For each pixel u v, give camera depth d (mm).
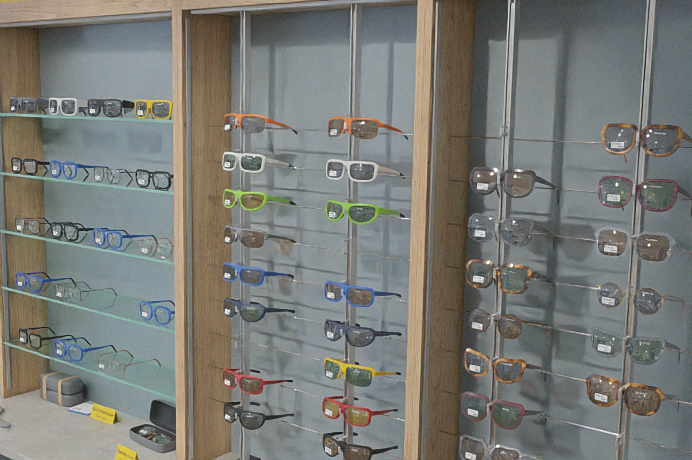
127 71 2611
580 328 1808
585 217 1776
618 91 1708
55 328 2986
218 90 2317
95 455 2459
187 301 2304
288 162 2255
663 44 1646
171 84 2498
